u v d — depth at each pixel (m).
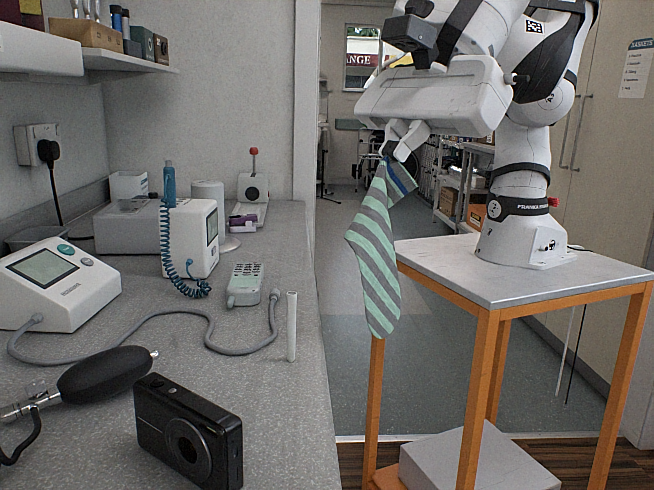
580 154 2.176
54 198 0.957
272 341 0.583
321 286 3.211
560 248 1.051
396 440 1.769
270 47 1.298
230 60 1.300
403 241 1.151
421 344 2.485
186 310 0.649
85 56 0.763
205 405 0.353
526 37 0.614
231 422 0.338
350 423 1.855
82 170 1.182
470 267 0.983
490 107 0.480
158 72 1.222
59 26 0.739
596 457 1.132
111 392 0.453
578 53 0.894
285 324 0.628
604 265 1.028
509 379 2.195
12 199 0.887
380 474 1.306
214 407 0.351
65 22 0.739
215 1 1.257
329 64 6.690
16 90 0.895
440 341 2.524
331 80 6.752
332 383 2.113
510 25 0.558
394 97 0.575
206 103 1.326
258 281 0.708
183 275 0.763
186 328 0.608
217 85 1.315
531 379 2.202
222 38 1.283
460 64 0.513
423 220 5.142
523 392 2.099
